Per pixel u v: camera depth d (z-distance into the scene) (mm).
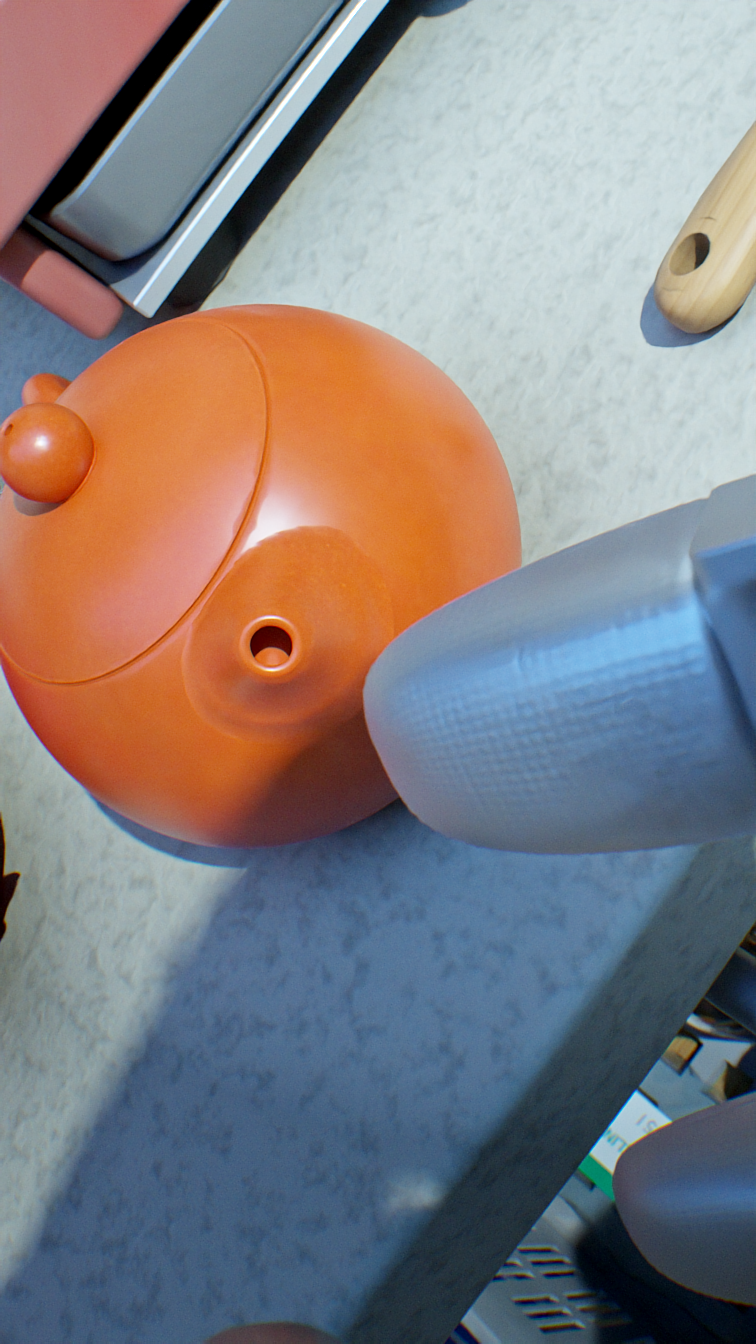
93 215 297
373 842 226
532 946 199
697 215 251
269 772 193
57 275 305
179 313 342
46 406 202
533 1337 590
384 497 202
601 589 100
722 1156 109
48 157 284
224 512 194
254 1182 197
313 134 352
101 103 289
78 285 309
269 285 327
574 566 105
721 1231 105
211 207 316
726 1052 759
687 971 206
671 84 290
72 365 356
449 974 203
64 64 281
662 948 199
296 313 229
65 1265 204
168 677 190
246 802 196
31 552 204
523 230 290
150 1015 228
